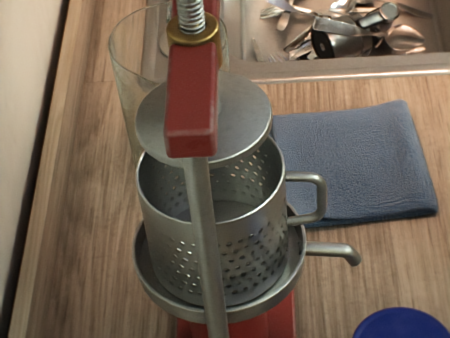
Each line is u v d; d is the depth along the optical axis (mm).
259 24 1552
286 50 1502
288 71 1223
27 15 1108
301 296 994
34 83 1124
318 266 1018
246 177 877
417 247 1026
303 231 862
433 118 1152
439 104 1167
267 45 1516
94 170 1135
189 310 815
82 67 1236
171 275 822
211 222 708
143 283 837
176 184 875
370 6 1563
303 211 1044
